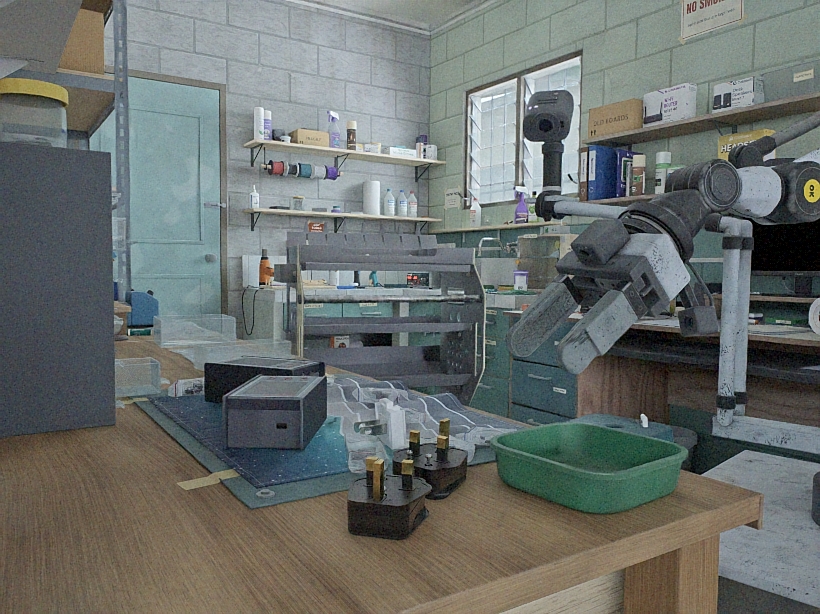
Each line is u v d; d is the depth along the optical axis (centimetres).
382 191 459.7
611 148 326.0
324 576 32.4
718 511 42.3
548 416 292.0
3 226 56.7
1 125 257.1
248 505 41.4
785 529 70.5
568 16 362.9
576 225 362.2
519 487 44.8
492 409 339.9
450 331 243.7
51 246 58.8
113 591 30.7
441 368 277.4
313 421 57.2
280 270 229.5
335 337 404.2
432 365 277.5
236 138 401.8
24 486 45.1
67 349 59.9
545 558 34.6
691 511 41.6
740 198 58.2
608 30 340.5
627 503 40.8
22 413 58.3
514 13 399.4
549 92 93.6
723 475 88.8
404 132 466.6
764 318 275.9
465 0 428.0
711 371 291.3
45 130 265.3
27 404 58.5
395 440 53.7
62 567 33.1
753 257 266.0
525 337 56.8
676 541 40.0
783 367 209.1
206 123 391.3
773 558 63.3
